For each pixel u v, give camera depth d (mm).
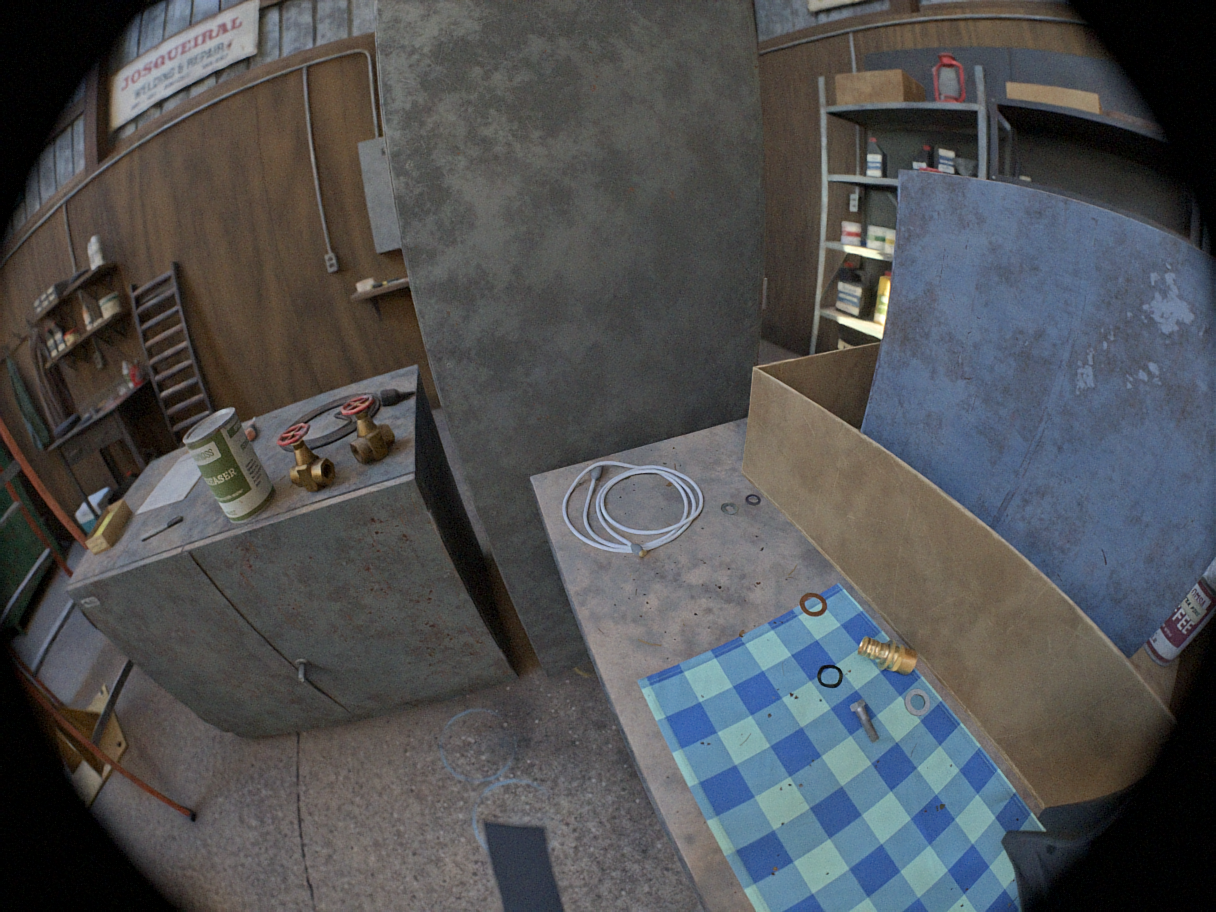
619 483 601
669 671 347
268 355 1903
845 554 403
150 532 474
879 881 137
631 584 444
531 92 396
